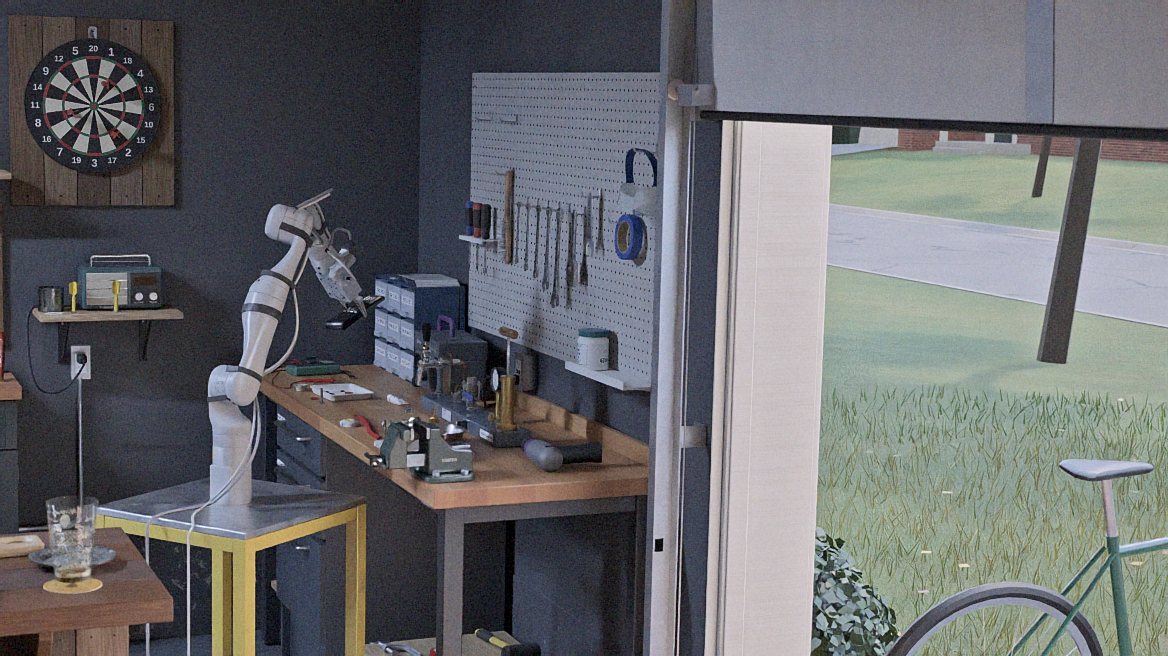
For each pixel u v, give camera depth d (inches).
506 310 212.13
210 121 231.75
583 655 195.85
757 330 164.76
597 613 192.47
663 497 166.98
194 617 238.82
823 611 211.01
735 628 167.26
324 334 241.07
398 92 240.89
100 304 224.22
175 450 235.25
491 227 215.97
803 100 144.60
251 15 232.10
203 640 237.09
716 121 164.58
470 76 224.03
